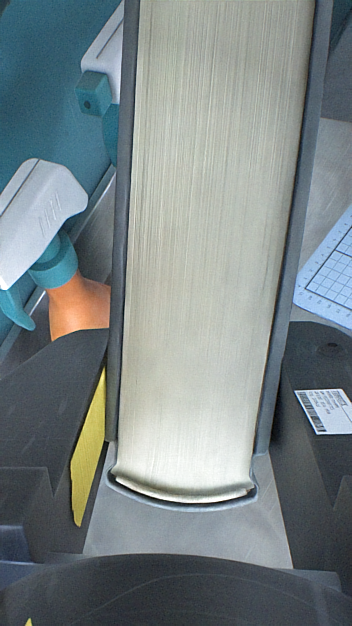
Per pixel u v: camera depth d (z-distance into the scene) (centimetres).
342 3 81.8
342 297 44.6
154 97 10.2
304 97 9.6
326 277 45.5
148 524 45.0
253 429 11.0
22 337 44.7
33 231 25.1
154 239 10.8
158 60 10.1
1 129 33.7
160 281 11.0
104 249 49.8
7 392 10.6
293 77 9.5
